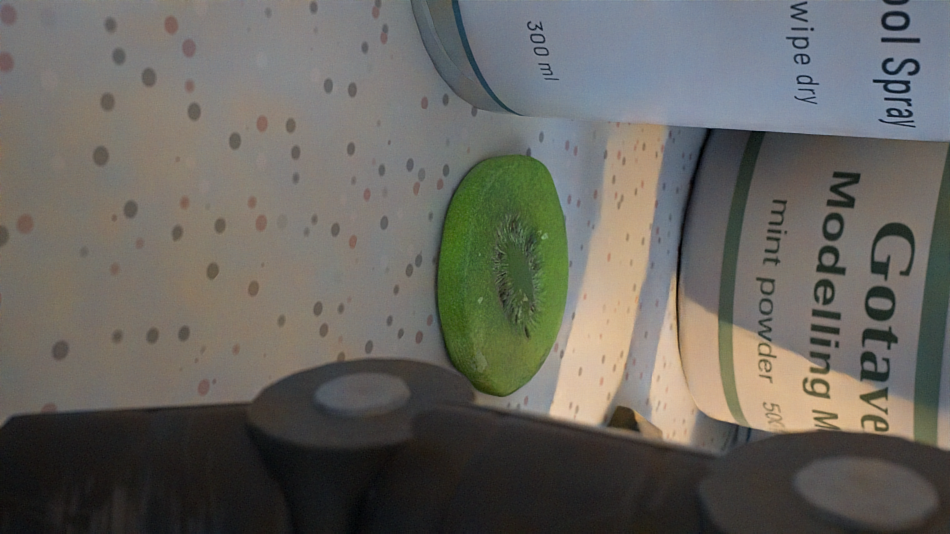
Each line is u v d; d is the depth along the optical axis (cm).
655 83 15.5
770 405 30.2
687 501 5.8
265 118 14.3
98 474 6.9
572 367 24.4
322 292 15.9
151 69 12.5
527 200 19.9
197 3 13.0
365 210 16.6
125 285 12.5
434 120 18.0
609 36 15.2
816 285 27.7
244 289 14.4
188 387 13.7
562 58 15.9
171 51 12.7
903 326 26.8
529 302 20.7
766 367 29.2
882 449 6.1
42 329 11.6
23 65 11.0
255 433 7.0
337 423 7.0
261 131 14.3
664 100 15.9
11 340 11.3
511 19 15.8
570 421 6.9
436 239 18.5
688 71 15.1
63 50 11.4
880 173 27.5
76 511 6.8
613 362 26.6
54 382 11.8
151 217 12.8
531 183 20.0
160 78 12.6
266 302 14.8
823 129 15.5
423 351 18.6
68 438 7.1
